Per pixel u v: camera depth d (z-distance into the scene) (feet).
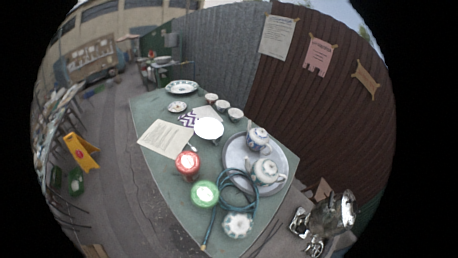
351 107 1.282
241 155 1.685
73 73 4.052
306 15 1.155
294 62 2.221
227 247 0.710
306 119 2.600
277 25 1.923
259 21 2.218
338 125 1.757
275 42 2.280
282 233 1.048
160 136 1.776
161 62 5.279
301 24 1.420
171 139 1.761
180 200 1.091
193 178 1.184
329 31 0.928
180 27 5.066
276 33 2.096
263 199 1.170
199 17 3.745
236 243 0.747
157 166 1.372
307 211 1.269
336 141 1.899
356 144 1.256
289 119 3.045
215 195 0.863
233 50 3.513
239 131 2.110
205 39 4.217
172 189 1.177
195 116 2.291
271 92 3.250
